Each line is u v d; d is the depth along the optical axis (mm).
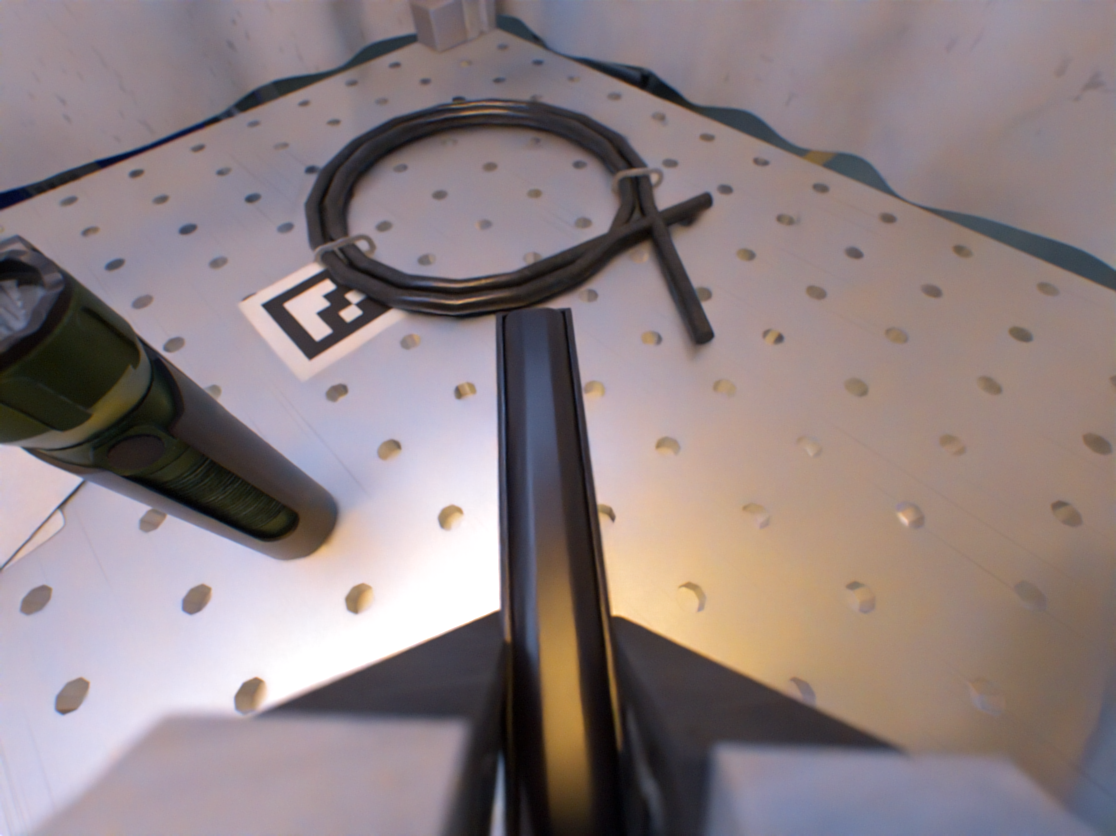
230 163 369
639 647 76
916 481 218
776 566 199
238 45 407
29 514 217
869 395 244
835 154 1621
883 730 169
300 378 256
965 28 272
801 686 183
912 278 288
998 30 255
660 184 344
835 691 175
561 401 99
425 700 53
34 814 161
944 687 175
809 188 338
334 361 262
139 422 118
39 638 190
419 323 276
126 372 109
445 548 206
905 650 182
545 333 108
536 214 328
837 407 240
